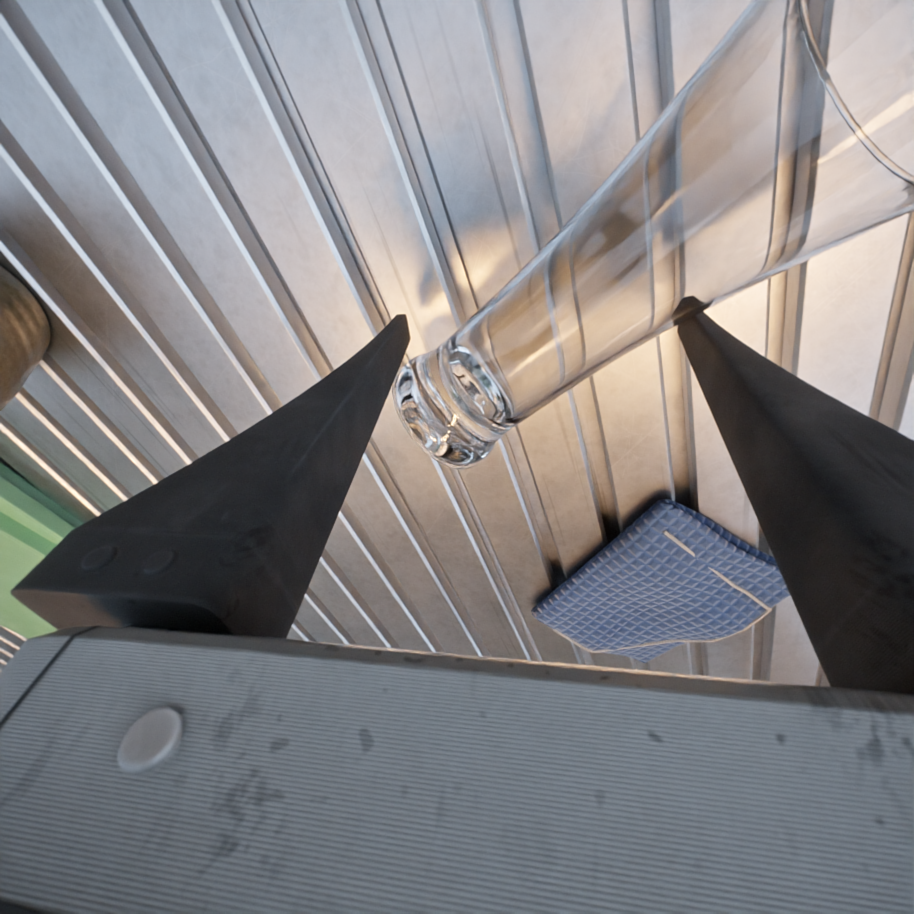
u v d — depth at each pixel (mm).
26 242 181
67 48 137
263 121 141
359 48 127
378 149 140
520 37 128
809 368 160
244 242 168
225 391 211
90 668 51
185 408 223
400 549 264
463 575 269
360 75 130
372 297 183
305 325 196
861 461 73
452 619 302
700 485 199
